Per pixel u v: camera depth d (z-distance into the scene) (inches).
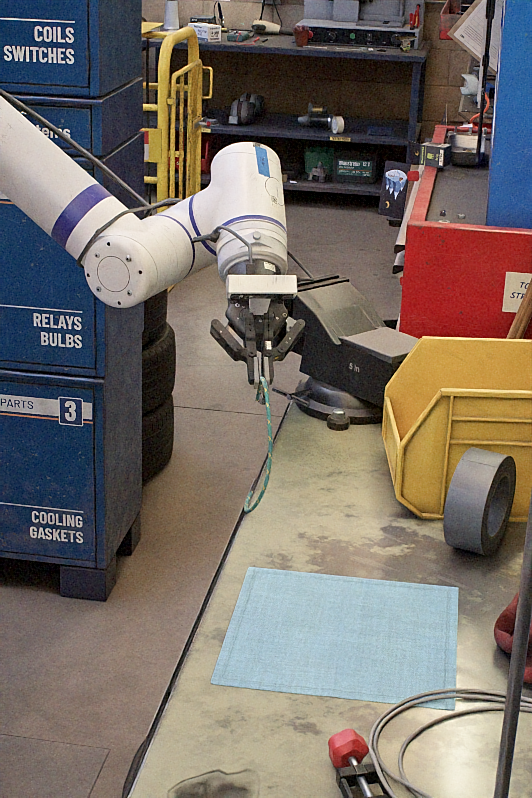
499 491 66.41
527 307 94.45
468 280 96.20
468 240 95.16
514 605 57.67
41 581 136.63
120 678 120.88
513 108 93.25
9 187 71.32
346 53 274.09
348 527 67.79
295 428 79.49
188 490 157.67
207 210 73.40
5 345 124.66
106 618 130.41
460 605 60.92
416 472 68.19
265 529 67.28
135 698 118.06
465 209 102.11
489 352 73.89
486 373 74.35
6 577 137.13
